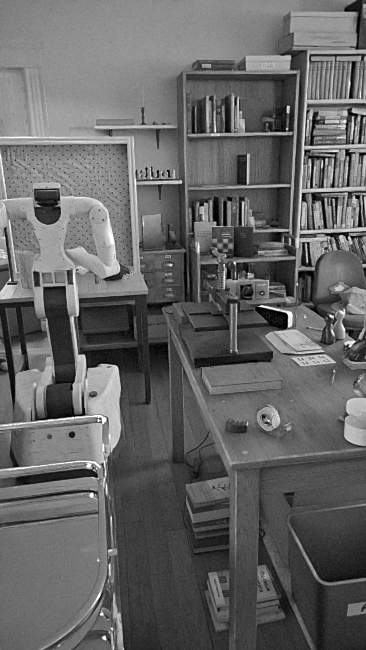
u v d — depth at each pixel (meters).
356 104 3.672
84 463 1.333
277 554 1.923
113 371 2.691
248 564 1.249
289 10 3.559
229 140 3.724
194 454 2.590
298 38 3.326
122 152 3.176
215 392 1.448
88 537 1.148
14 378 2.933
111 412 2.482
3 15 3.299
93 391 2.416
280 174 3.830
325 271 3.549
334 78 3.464
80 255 2.611
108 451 1.255
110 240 2.407
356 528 1.742
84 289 2.937
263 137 3.757
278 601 1.667
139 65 3.509
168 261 3.502
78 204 2.351
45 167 3.126
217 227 3.352
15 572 1.058
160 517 2.140
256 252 3.445
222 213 3.636
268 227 3.761
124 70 3.503
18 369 3.160
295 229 3.762
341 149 3.881
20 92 5.496
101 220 2.381
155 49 3.495
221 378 1.484
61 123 3.540
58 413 2.291
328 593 1.434
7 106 5.517
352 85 3.521
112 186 3.227
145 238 3.479
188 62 3.553
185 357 1.729
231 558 1.278
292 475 1.199
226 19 3.511
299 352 1.736
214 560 1.908
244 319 1.694
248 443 1.196
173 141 3.694
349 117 3.594
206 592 1.759
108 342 3.652
